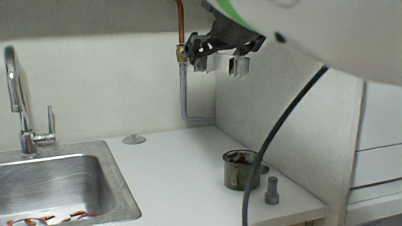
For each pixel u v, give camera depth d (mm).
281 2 143
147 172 1019
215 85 1335
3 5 1053
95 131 1251
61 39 1130
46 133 1125
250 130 1145
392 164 908
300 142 920
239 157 974
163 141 1230
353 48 126
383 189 909
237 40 696
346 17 117
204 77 1316
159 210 841
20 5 1067
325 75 804
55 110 1189
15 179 1087
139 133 1303
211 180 973
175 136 1272
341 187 806
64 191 1142
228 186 927
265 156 1084
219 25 686
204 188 934
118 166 1056
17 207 1108
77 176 1144
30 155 1109
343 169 793
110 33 1171
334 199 832
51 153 1138
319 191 877
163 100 1294
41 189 1118
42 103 1169
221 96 1302
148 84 1260
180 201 877
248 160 972
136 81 1244
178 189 930
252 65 1080
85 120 1229
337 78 772
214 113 1372
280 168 1019
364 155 868
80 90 1195
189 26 1244
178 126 1342
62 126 1211
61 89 1175
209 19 1258
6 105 1137
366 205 848
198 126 1364
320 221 888
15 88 875
